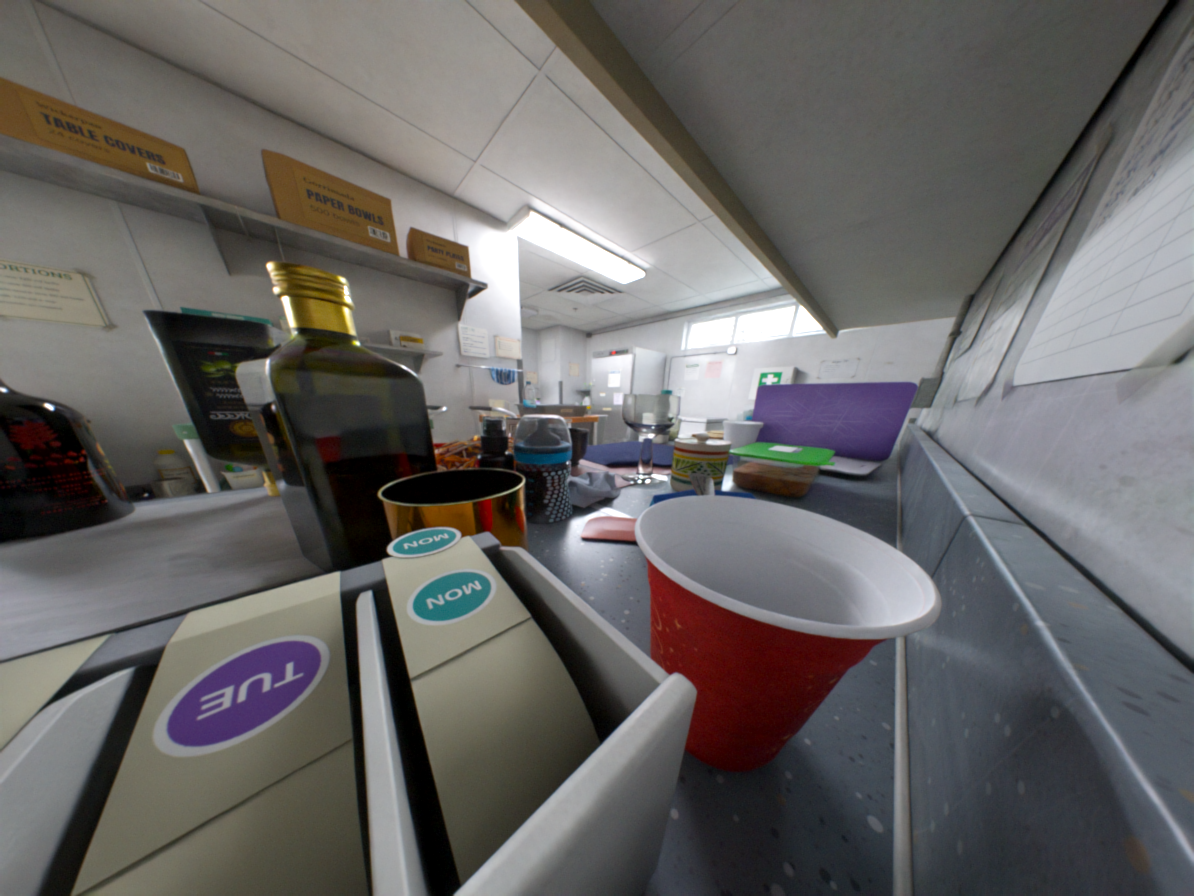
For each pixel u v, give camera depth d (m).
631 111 0.263
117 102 1.010
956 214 0.427
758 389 0.757
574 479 0.347
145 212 1.096
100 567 0.194
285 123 1.256
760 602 0.126
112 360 1.130
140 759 0.050
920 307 0.820
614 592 0.187
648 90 0.262
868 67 0.246
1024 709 0.061
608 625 0.069
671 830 0.084
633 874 0.059
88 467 0.247
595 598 0.181
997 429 0.232
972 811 0.064
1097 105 0.271
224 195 1.201
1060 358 0.168
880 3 0.207
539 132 1.289
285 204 1.135
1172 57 0.180
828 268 0.604
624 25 0.223
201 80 1.102
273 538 0.239
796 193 0.394
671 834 0.083
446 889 0.068
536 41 0.961
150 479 1.262
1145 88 0.202
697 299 3.303
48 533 0.233
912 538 0.229
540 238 2.031
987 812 0.060
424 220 1.662
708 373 3.628
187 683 0.060
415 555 0.103
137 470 1.233
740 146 0.325
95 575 0.186
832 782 0.095
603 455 0.640
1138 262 0.129
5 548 0.213
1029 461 0.164
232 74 1.087
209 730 0.054
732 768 0.094
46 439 0.227
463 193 1.687
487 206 1.796
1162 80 0.177
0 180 0.921
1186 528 0.074
